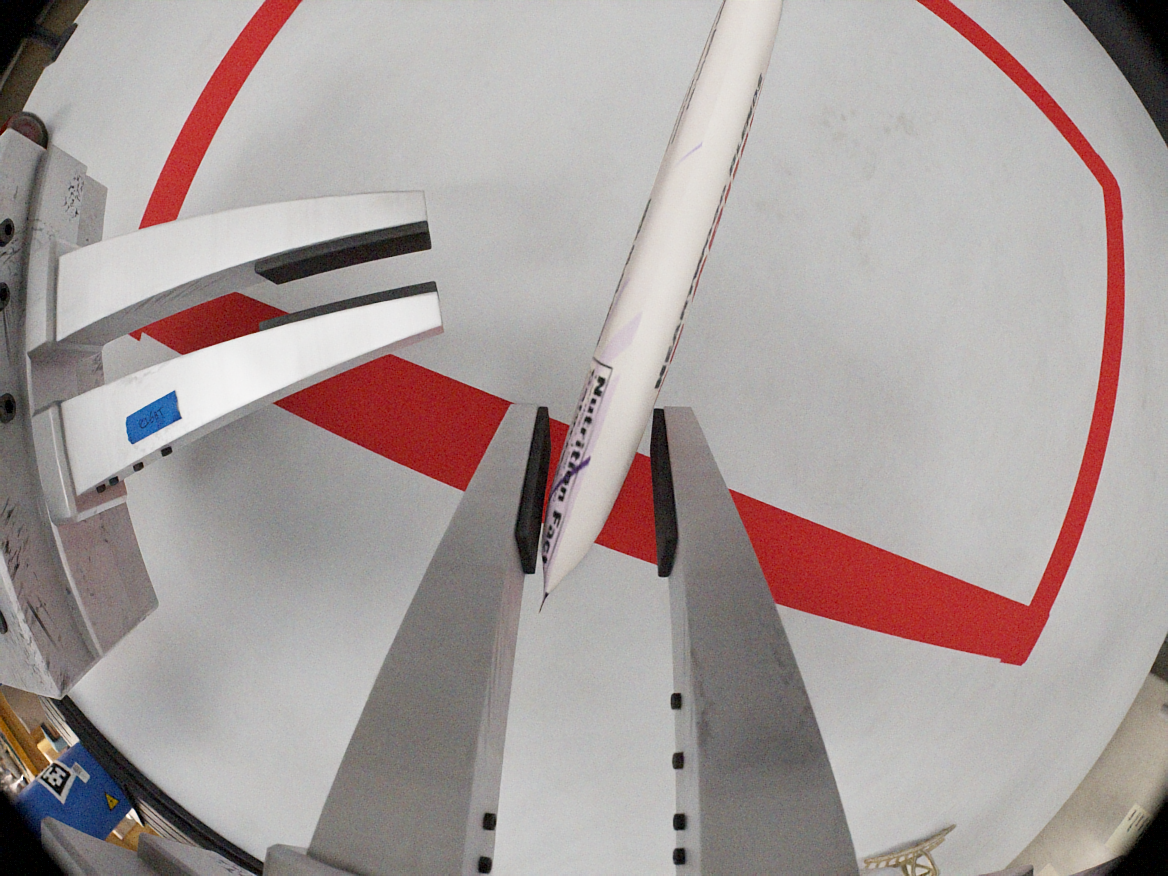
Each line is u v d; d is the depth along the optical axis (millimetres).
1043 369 180
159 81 153
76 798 111
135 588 80
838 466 184
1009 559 192
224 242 61
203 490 182
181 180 164
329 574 186
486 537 71
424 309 73
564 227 173
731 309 177
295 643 190
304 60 160
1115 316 177
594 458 79
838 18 160
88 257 50
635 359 75
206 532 184
